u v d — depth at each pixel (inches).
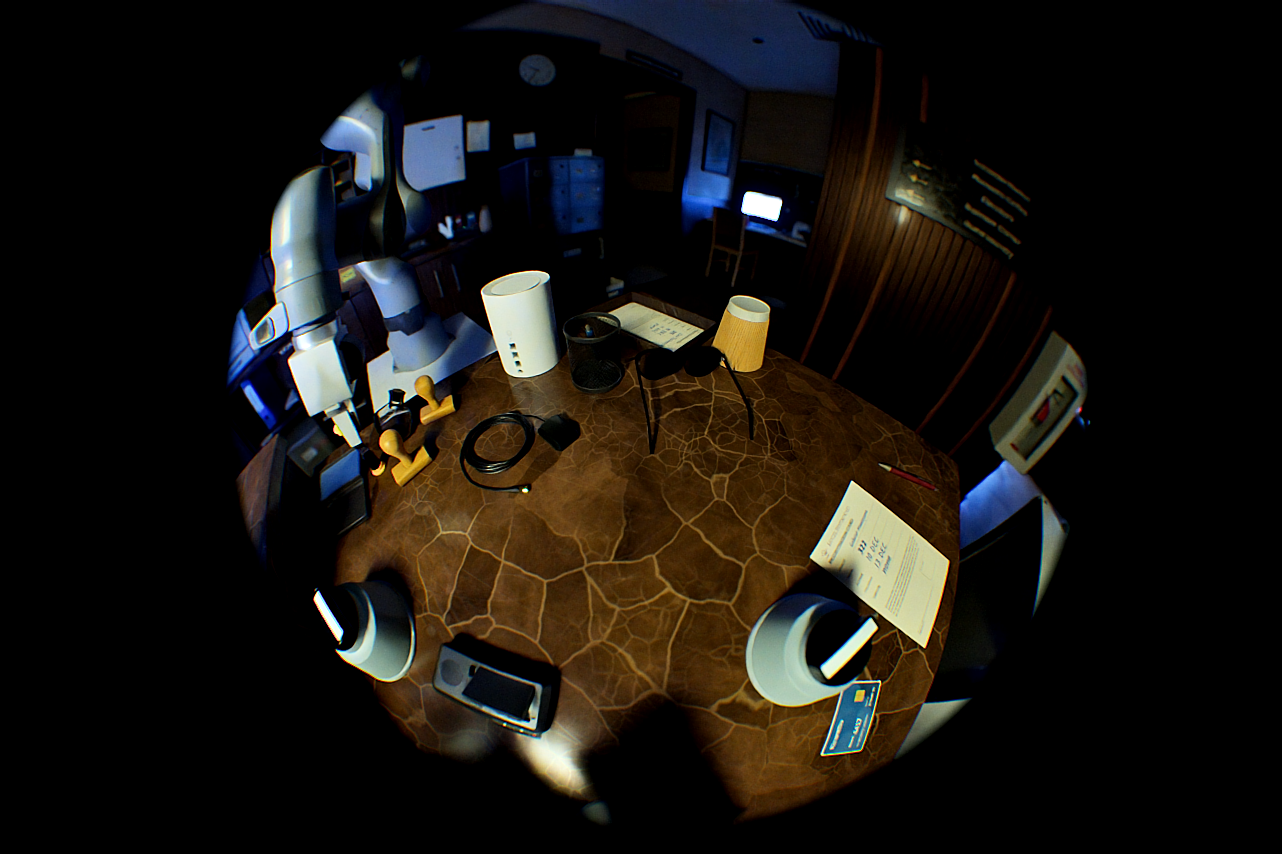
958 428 36.61
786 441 14.45
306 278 4.09
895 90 13.96
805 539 10.36
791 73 50.16
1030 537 6.27
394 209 7.36
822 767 2.81
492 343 22.58
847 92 20.23
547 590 8.43
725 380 17.96
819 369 56.31
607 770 3.58
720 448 13.91
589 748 4.21
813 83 52.27
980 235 19.02
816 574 9.16
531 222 48.58
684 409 15.78
